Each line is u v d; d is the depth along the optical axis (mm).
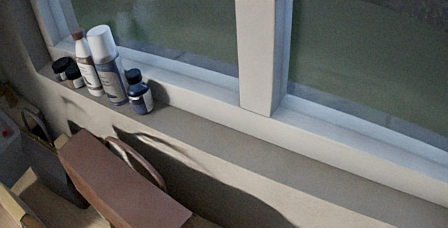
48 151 660
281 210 499
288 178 447
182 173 609
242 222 626
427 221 355
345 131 428
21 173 971
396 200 393
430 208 369
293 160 470
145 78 565
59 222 708
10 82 1081
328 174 444
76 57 559
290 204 470
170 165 614
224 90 513
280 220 528
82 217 722
